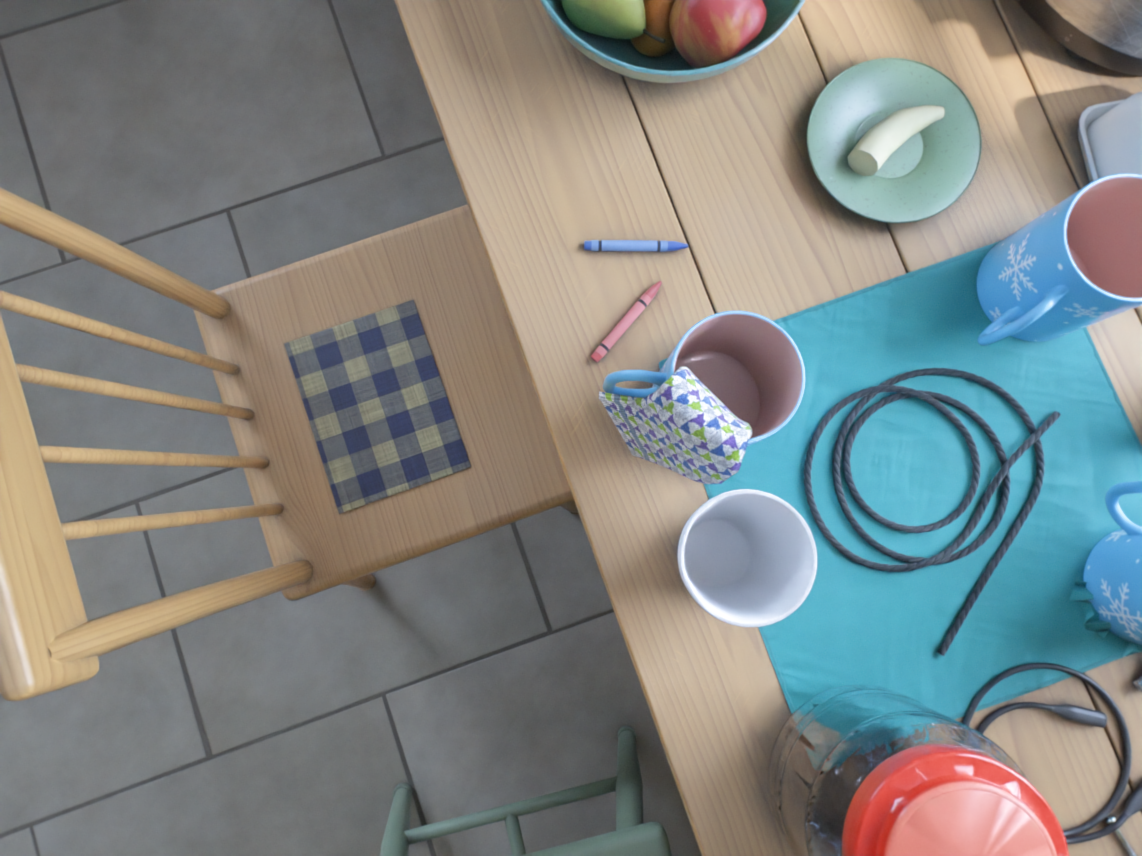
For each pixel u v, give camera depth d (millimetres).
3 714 1396
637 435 652
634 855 942
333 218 1509
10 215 700
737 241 724
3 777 1384
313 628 1415
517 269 720
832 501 694
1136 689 676
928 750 506
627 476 697
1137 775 668
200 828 1373
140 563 1429
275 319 1021
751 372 696
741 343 658
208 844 1370
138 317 1484
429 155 1525
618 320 715
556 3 707
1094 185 605
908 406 705
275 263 1498
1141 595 619
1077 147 735
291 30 1556
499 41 747
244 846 1370
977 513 688
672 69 717
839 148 721
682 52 674
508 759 1388
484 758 1388
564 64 745
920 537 690
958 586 685
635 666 680
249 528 1436
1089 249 699
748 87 742
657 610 683
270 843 1370
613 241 715
